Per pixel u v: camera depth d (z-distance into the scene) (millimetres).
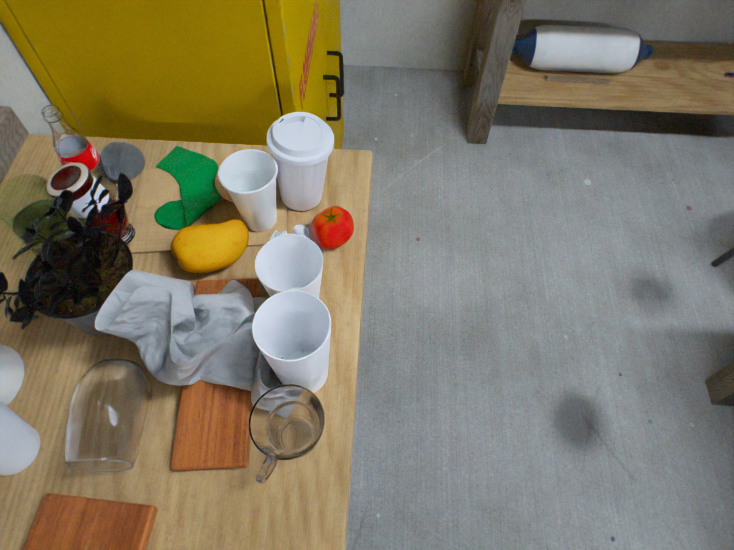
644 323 1750
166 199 843
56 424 660
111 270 664
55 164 885
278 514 609
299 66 1004
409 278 1830
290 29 895
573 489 1476
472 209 1992
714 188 2061
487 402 1603
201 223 819
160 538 595
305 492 622
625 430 1564
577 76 2063
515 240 1919
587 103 1982
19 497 615
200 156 896
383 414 1580
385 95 2318
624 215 1985
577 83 2041
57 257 645
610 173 2095
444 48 2321
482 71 1898
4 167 865
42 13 846
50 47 900
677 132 2220
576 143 2179
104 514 592
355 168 889
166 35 867
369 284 1815
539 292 1807
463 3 2143
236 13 827
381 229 1938
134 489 621
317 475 632
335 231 762
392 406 1593
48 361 703
